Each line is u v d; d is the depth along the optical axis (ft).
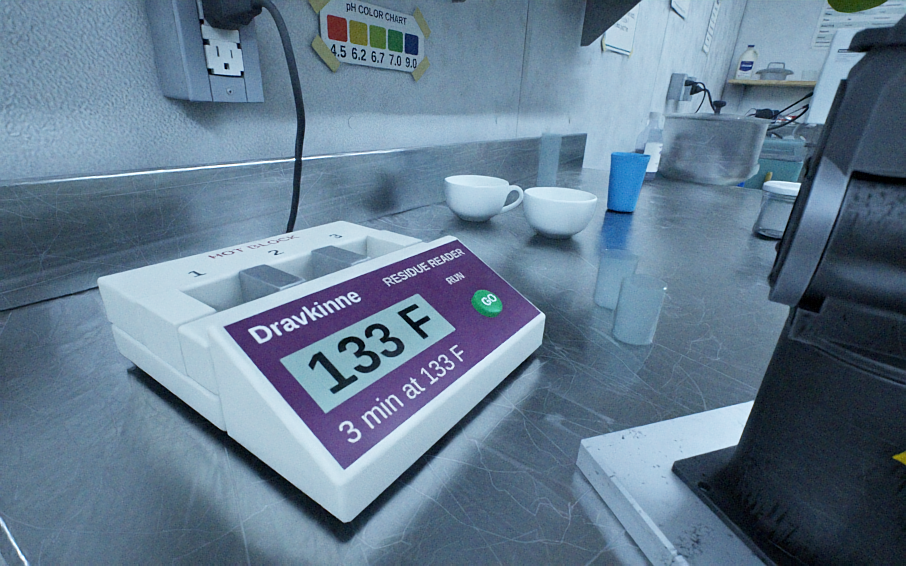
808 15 10.846
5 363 0.956
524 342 1.003
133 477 0.697
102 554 0.581
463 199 2.141
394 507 0.669
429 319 0.880
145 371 0.905
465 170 2.756
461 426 0.842
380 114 2.172
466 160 2.736
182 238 1.483
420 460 0.758
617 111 5.174
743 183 4.790
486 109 2.920
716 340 1.208
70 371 0.941
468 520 0.654
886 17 10.122
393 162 2.214
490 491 0.705
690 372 1.054
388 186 2.230
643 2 4.912
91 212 1.261
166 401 0.867
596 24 3.689
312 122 1.871
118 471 0.706
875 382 0.449
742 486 0.604
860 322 0.467
